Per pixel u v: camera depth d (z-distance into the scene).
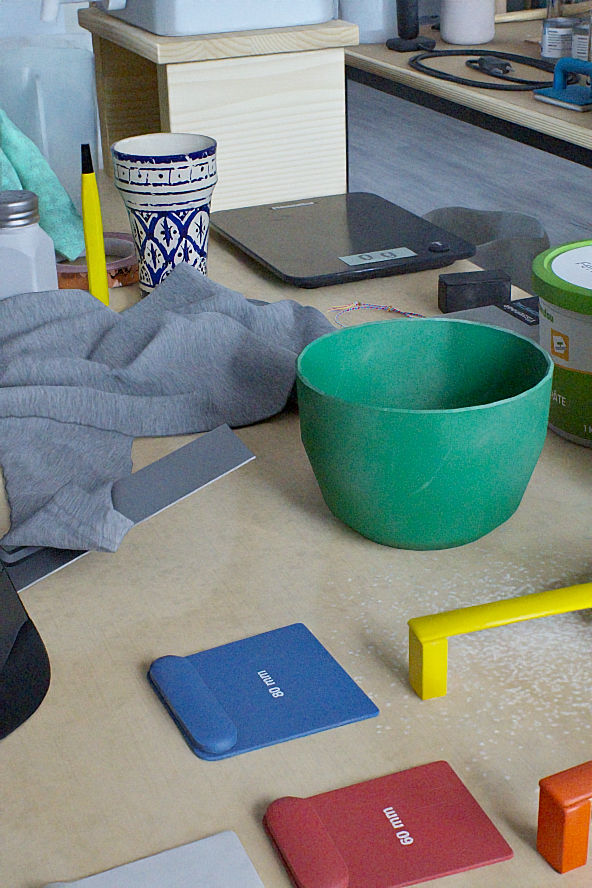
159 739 0.570
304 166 1.279
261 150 1.257
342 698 0.589
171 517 0.749
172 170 1.006
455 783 0.536
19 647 0.628
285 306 0.998
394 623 0.646
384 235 1.161
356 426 0.663
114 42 1.295
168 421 0.847
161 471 0.721
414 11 1.985
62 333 0.976
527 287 2.575
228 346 0.937
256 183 1.267
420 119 5.394
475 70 1.835
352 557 0.703
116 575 0.694
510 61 1.890
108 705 0.593
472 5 1.993
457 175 4.572
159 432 0.843
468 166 4.680
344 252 1.121
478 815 0.519
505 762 0.550
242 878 0.492
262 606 0.663
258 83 1.232
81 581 0.689
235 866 0.497
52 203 1.173
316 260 1.103
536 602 0.596
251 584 0.682
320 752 0.559
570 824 0.483
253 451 0.822
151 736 0.572
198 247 1.051
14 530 0.689
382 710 0.584
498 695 0.591
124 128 1.425
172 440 0.840
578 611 0.650
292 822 0.509
